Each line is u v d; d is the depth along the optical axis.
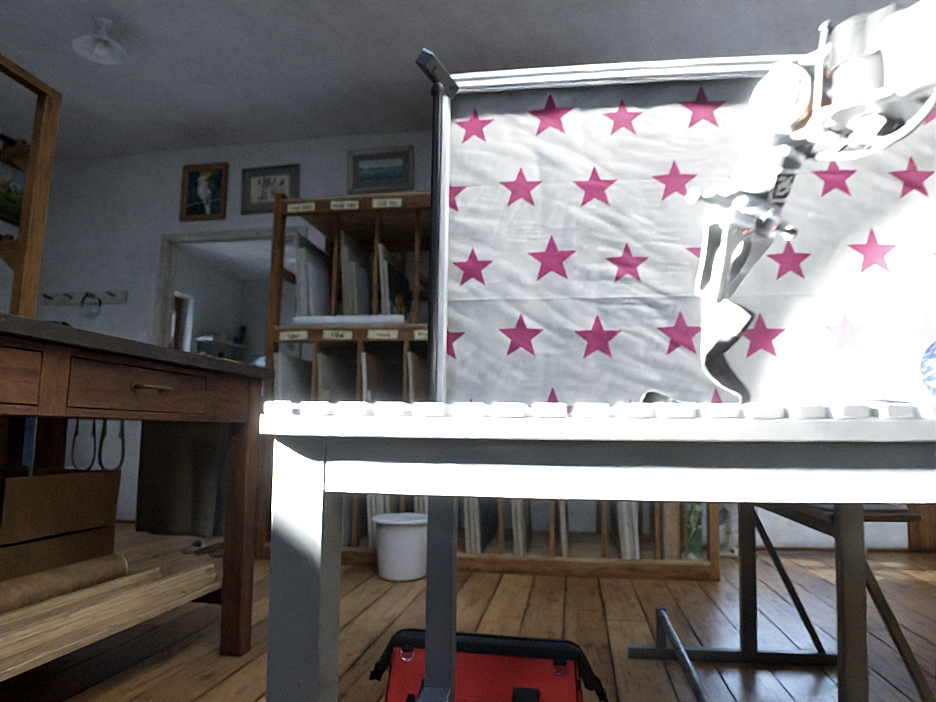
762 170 0.581
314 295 3.698
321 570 0.547
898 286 1.165
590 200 1.280
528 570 3.066
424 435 0.538
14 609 1.438
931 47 0.425
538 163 1.309
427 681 1.142
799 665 1.830
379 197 3.453
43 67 3.556
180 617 2.253
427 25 3.222
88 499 1.842
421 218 3.808
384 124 4.306
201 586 1.821
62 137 4.468
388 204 3.438
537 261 1.283
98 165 4.803
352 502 3.438
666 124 1.273
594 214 1.275
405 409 0.548
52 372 1.205
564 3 3.031
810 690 1.643
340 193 4.426
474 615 2.373
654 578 2.967
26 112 4.083
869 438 0.482
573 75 1.284
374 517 3.006
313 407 0.557
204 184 4.596
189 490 2.050
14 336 1.109
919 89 0.448
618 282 1.246
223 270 7.420
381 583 2.852
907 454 0.485
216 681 1.682
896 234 1.177
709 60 1.244
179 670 1.752
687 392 1.196
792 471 0.497
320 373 3.377
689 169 1.255
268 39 3.341
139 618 1.530
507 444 0.536
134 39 3.313
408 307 4.020
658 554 2.982
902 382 1.143
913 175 1.185
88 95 3.886
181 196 4.592
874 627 2.173
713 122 1.262
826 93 0.570
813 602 2.526
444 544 1.171
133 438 4.439
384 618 2.316
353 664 1.862
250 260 6.967
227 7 3.069
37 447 2.079
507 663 1.349
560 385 1.240
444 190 1.294
